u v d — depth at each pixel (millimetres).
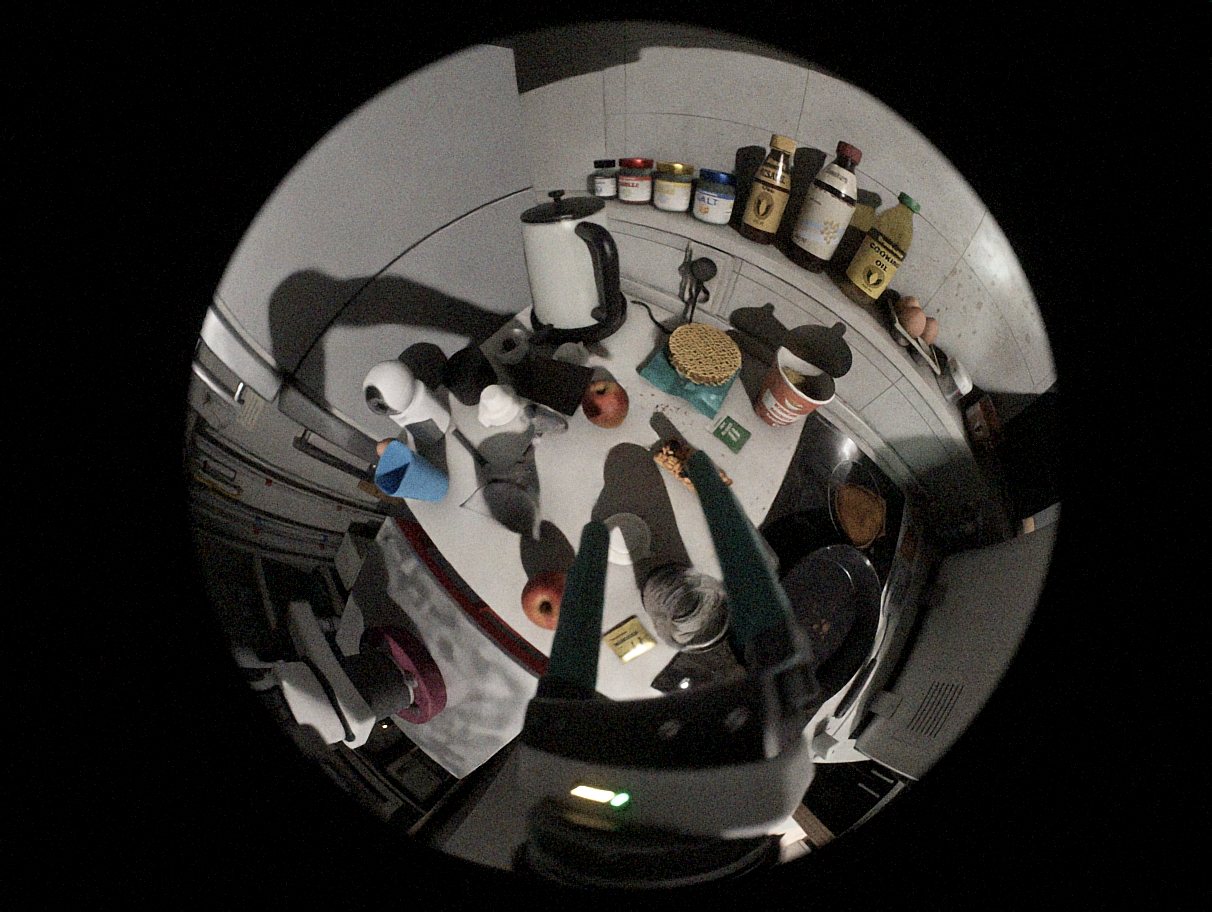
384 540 288
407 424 278
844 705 169
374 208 111
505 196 274
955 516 223
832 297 225
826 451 334
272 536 322
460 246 284
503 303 455
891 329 218
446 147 110
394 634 209
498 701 214
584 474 329
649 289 425
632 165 233
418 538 357
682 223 276
